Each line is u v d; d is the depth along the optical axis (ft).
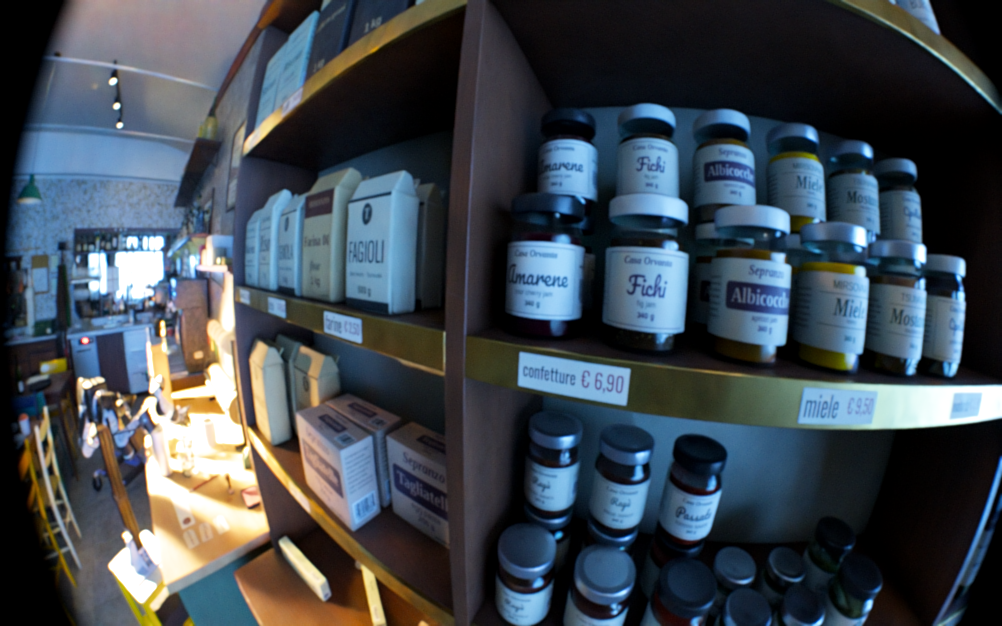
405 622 1.773
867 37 0.319
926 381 0.284
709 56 0.820
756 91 0.890
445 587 1.074
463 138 0.782
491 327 0.962
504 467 1.149
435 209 1.241
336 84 1.144
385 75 1.149
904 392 0.307
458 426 0.840
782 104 0.882
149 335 7.526
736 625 0.585
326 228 1.192
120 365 5.472
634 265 0.690
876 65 0.368
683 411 0.593
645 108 0.871
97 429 1.054
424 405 1.968
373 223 1.040
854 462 0.852
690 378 0.585
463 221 0.794
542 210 0.780
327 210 1.188
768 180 0.805
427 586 1.062
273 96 1.529
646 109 0.870
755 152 1.086
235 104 4.324
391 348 0.934
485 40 0.767
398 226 1.038
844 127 0.760
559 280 0.787
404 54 1.020
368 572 1.986
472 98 0.765
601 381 0.668
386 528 1.346
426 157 1.855
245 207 1.764
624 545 0.990
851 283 0.437
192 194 7.603
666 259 0.660
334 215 1.174
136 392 6.539
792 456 1.050
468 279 0.809
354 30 1.099
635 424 1.416
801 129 0.638
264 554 1.852
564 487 1.089
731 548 0.914
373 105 1.402
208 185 5.536
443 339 0.842
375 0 1.033
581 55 1.014
